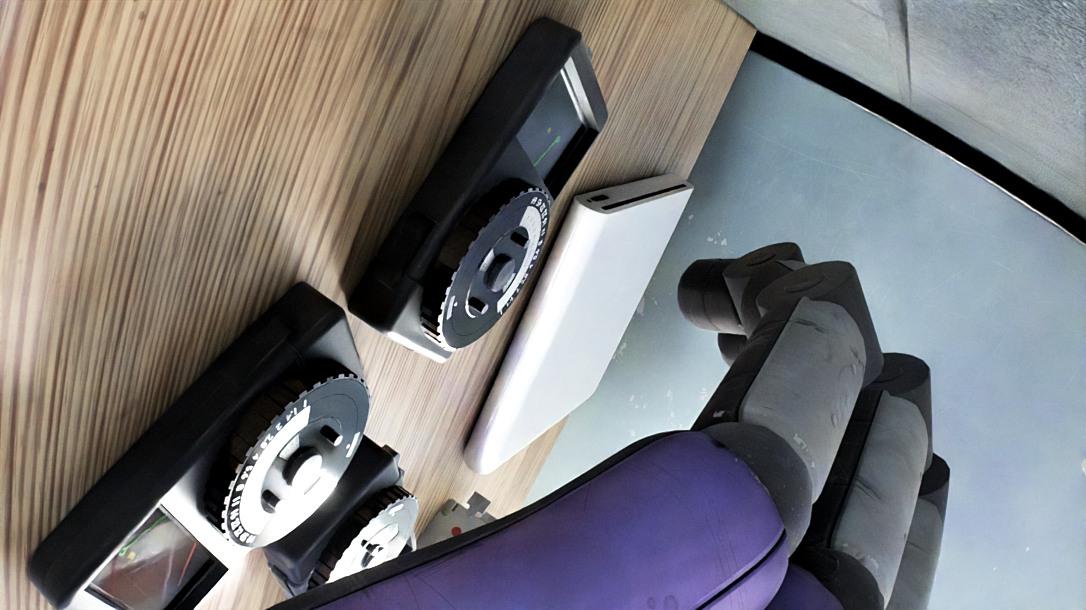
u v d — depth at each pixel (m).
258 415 0.200
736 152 0.755
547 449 0.591
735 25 0.443
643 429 0.844
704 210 0.779
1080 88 0.159
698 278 0.234
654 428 0.838
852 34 0.346
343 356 0.230
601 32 0.300
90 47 0.126
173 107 0.151
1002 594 0.693
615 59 0.325
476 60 0.239
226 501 0.198
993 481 0.687
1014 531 0.681
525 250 0.281
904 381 0.195
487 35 0.236
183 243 0.174
